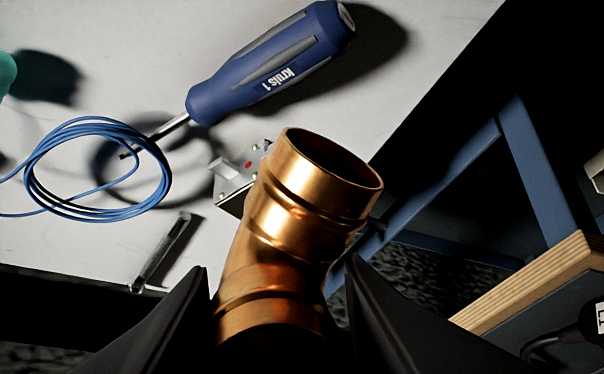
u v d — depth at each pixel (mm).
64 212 395
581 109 725
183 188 382
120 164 360
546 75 678
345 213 109
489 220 907
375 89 323
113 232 417
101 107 323
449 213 887
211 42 292
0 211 391
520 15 610
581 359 448
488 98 701
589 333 359
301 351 117
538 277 355
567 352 435
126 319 709
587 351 436
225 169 344
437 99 698
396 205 532
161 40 290
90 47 291
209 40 291
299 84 317
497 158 755
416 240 911
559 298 364
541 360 445
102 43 289
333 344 98
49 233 414
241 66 278
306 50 265
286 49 266
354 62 307
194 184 380
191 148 353
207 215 407
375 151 364
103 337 682
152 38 289
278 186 109
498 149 742
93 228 412
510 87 432
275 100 326
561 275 345
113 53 294
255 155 346
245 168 346
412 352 77
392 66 311
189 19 281
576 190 374
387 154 772
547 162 381
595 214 910
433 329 83
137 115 329
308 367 112
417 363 74
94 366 80
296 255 112
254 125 340
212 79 291
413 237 912
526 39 635
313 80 316
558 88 695
